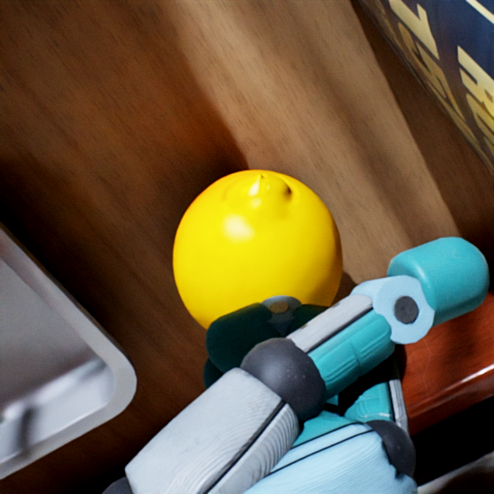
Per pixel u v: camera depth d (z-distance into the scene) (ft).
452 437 1.215
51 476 1.260
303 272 0.862
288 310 0.772
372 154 1.015
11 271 1.019
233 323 0.758
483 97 0.461
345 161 1.014
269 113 0.960
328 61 0.934
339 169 1.020
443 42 0.504
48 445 1.101
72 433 1.095
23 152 0.939
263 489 0.562
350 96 0.964
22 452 1.101
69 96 0.909
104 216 1.006
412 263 0.662
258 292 0.856
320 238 0.879
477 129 0.524
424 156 1.028
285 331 0.763
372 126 0.992
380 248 1.102
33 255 0.937
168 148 0.966
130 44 0.886
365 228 1.079
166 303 1.099
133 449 1.254
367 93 0.965
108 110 0.926
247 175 0.881
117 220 1.012
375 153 1.015
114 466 1.269
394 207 1.067
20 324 1.069
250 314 0.766
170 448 0.574
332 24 0.909
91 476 1.274
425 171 1.042
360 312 0.638
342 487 0.572
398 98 0.975
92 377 1.115
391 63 0.947
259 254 0.849
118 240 1.029
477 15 0.446
